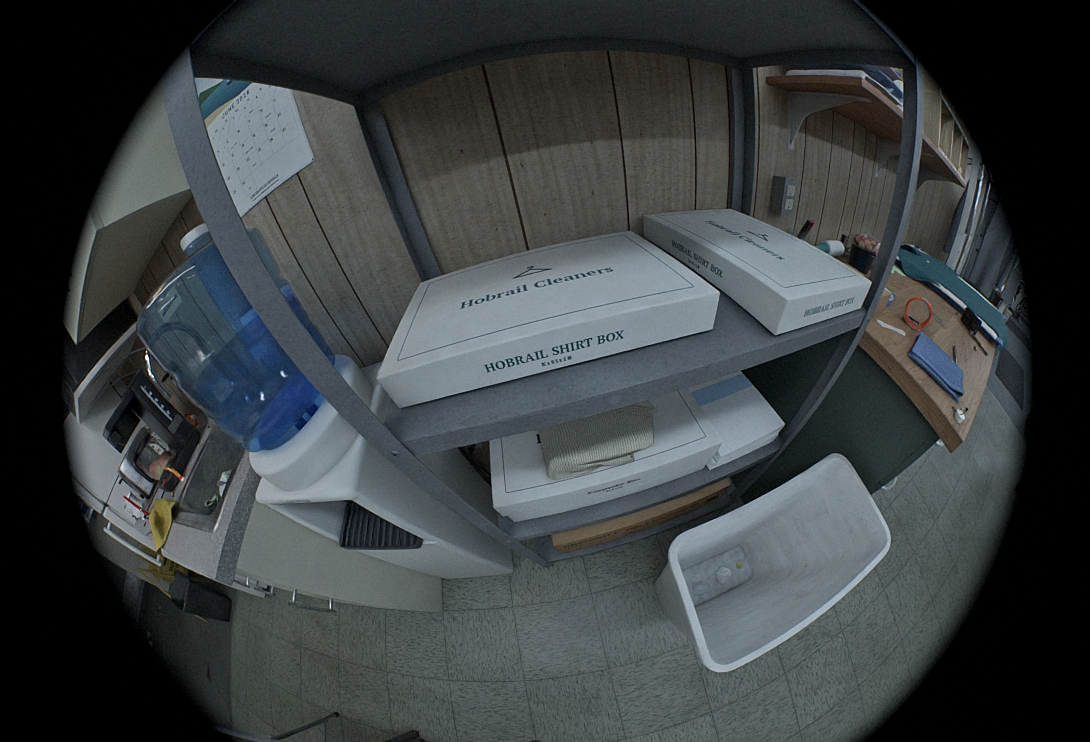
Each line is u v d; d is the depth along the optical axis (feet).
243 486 1.055
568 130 1.289
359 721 1.300
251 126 0.679
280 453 0.994
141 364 1.182
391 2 0.270
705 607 2.062
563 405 0.862
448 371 0.882
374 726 1.297
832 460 1.357
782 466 2.223
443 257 1.726
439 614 2.680
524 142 1.311
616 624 2.371
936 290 1.057
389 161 1.181
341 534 1.622
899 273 1.418
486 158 1.343
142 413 0.894
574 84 1.083
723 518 1.368
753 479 2.214
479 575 2.899
